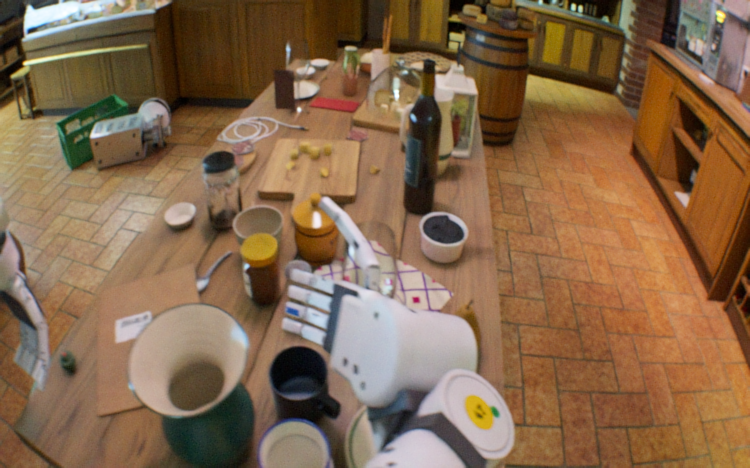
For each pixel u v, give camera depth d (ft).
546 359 5.299
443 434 0.894
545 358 5.313
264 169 3.673
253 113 4.586
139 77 10.373
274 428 1.571
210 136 10.039
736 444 3.669
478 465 0.869
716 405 4.261
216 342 1.695
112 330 2.231
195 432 1.510
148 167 8.939
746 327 4.848
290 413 1.835
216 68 10.603
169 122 10.765
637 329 5.577
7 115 12.607
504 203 8.099
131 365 1.456
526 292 6.276
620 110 12.882
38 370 1.607
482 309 2.503
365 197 3.373
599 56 13.422
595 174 9.192
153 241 2.904
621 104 13.406
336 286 1.718
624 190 8.714
